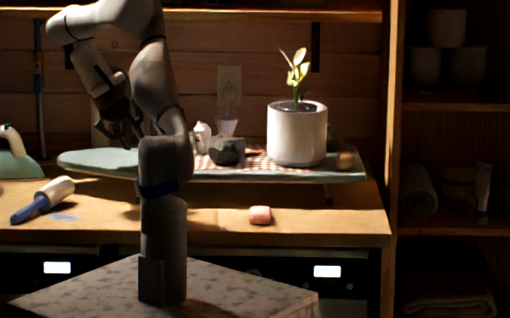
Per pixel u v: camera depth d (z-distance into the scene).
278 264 2.859
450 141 3.395
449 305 3.179
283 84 3.372
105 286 2.489
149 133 3.411
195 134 3.091
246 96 3.384
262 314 2.349
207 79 3.371
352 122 3.396
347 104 3.383
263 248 2.855
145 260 2.380
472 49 3.169
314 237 2.765
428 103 2.974
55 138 3.400
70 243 2.873
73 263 2.865
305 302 2.436
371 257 3.077
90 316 2.331
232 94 3.334
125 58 3.360
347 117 3.392
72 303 2.396
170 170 2.325
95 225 2.797
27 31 3.345
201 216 2.873
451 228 3.052
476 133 3.388
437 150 3.402
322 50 3.347
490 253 3.475
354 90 3.373
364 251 2.851
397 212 3.178
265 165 3.005
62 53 3.359
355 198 3.033
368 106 3.384
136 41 3.347
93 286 2.489
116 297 2.430
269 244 2.770
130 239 2.772
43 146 3.372
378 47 3.343
